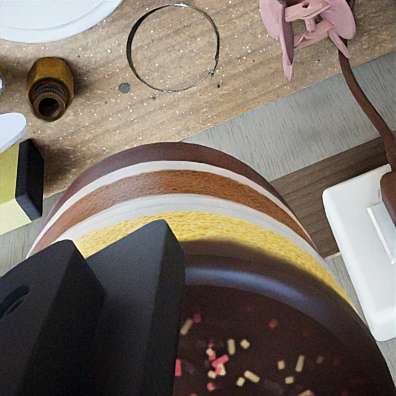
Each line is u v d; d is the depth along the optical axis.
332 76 0.419
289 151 0.390
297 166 0.379
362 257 0.293
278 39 0.385
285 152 0.390
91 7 0.270
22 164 0.387
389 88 0.392
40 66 0.356
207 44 0.379
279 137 0.401
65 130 0.405
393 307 0.271
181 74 0.391
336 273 0.323
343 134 0.382
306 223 0.349
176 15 0.362
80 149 0.418
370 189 0.316
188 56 0.382
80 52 0.368
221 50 0.383
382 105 0.385
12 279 0.074
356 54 0.402
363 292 0.283
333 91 0.409
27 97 0.358
